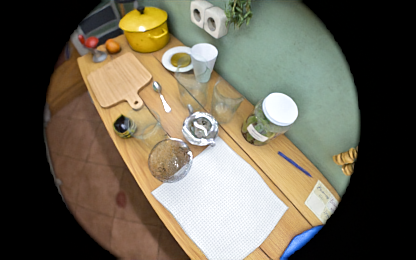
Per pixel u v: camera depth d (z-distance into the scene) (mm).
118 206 1063
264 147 440
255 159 424
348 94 232
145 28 497
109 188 1117
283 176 404
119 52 604
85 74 547
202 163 413
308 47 252
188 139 416
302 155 432
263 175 405
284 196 380
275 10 256
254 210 364
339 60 213
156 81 536
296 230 339
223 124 469
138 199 1097
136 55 595
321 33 212
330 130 313
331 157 349
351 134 265
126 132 402
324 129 327
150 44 563
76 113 1401
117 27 1181
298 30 247
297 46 270
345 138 285
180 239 330
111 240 943
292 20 243
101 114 470
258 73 405
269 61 350
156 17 515
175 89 522
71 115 1391
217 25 363
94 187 1110
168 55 575
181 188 383
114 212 1043
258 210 364
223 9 356
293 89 341
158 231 1005
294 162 413
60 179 1103
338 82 239
